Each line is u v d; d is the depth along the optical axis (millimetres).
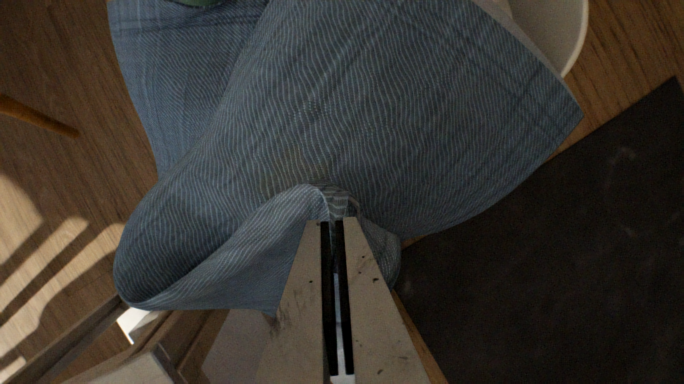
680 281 261
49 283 1060
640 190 253
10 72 1001
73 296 1065
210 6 213
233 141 162
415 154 164
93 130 1025
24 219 1041
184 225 169
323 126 155
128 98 1020
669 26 245
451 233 252
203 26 230
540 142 185
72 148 1027
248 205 163
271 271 163
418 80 159
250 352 829
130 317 920
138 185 1041
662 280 260
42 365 596
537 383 264
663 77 248
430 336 258
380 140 159
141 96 249
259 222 143
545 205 252
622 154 250
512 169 188
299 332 92
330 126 155
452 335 258
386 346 88
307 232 118
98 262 1058
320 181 132
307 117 155
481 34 162
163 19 223
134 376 284
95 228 1049
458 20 160
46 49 999
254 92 160
